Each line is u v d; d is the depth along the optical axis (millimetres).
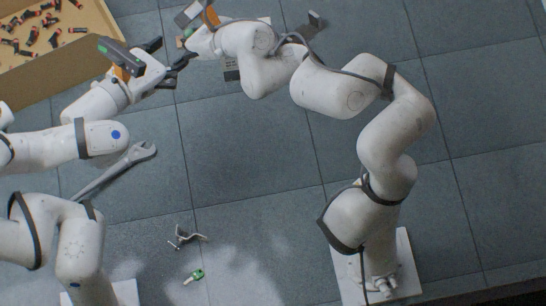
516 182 3276
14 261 2859
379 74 2694
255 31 2856
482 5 3565
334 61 3504
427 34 3528
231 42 2899
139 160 3380
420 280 3159
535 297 3152
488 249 3187
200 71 3520
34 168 2903
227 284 3191
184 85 3500
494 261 3169
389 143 2636
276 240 3243
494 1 3569
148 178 3361
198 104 3466
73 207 2931
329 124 3404
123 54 2958
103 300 3003
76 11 3653
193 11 2945
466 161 3318
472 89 3428
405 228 3220
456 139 3353
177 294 3187
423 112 2666
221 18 3037
